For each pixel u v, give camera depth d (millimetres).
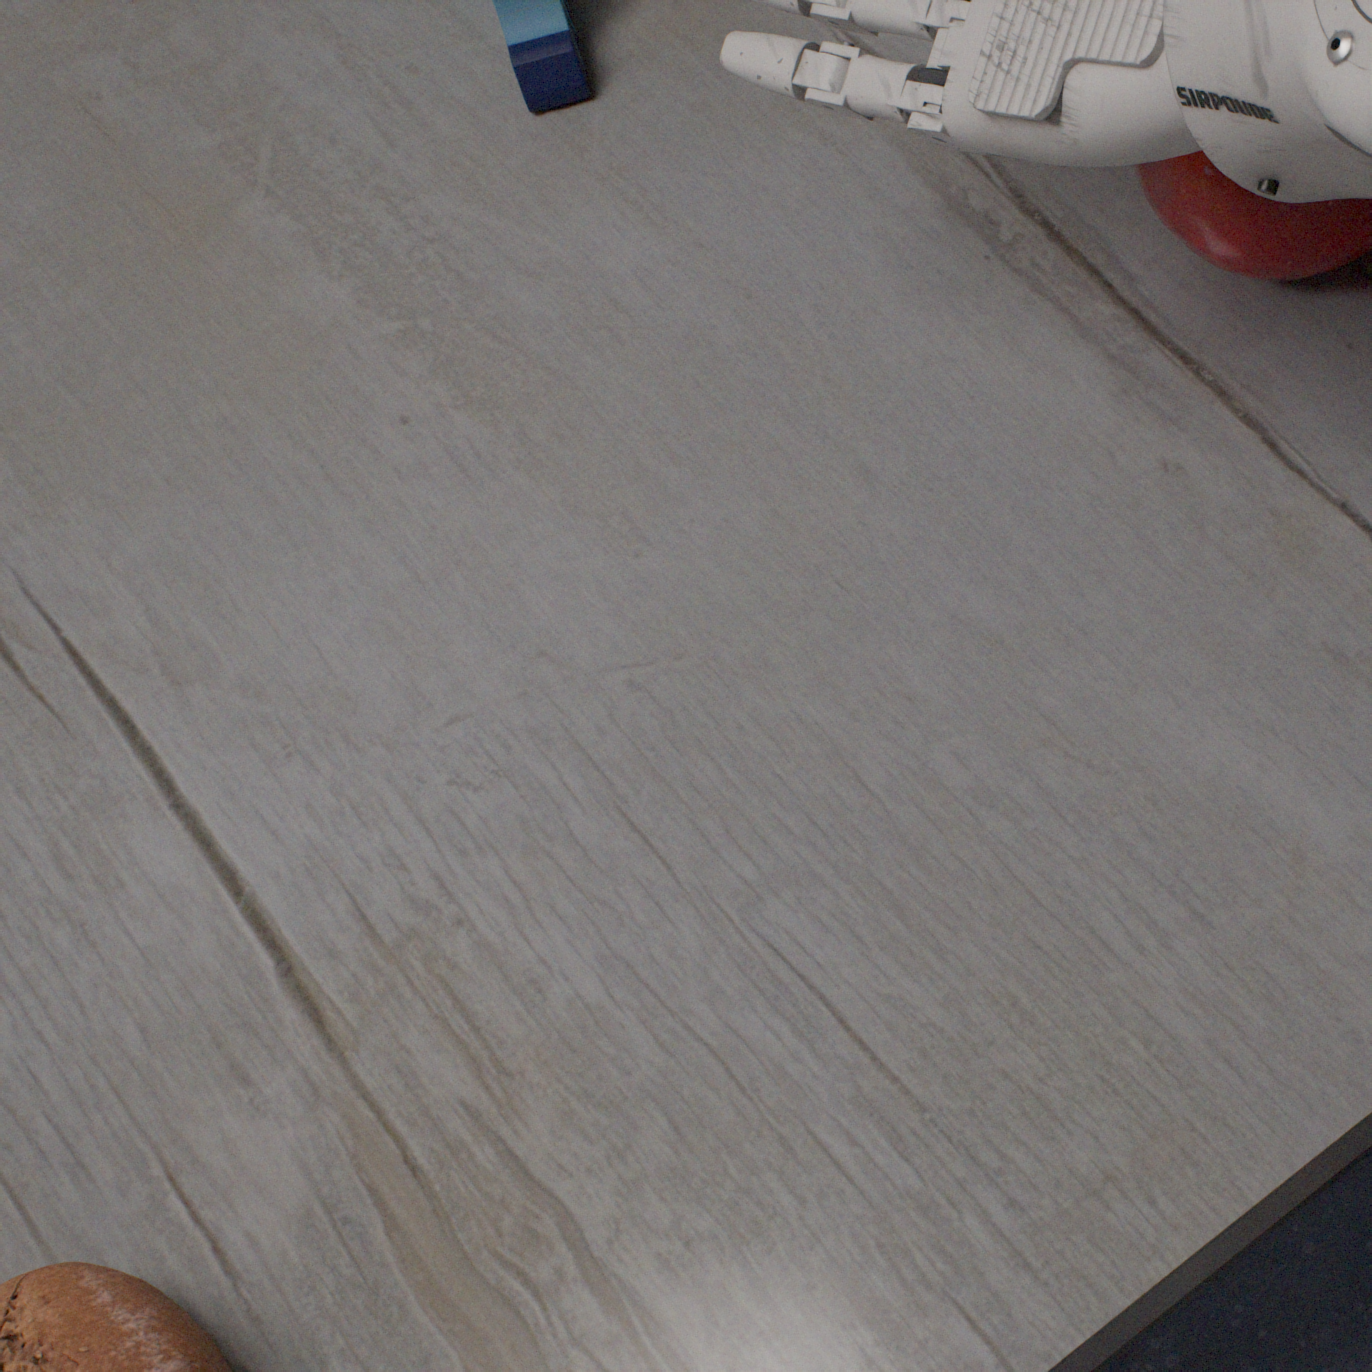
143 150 828
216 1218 654
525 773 705
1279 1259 1466
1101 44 603
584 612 728
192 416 776
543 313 781
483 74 829
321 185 814
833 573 725
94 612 746
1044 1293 621
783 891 680
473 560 741
